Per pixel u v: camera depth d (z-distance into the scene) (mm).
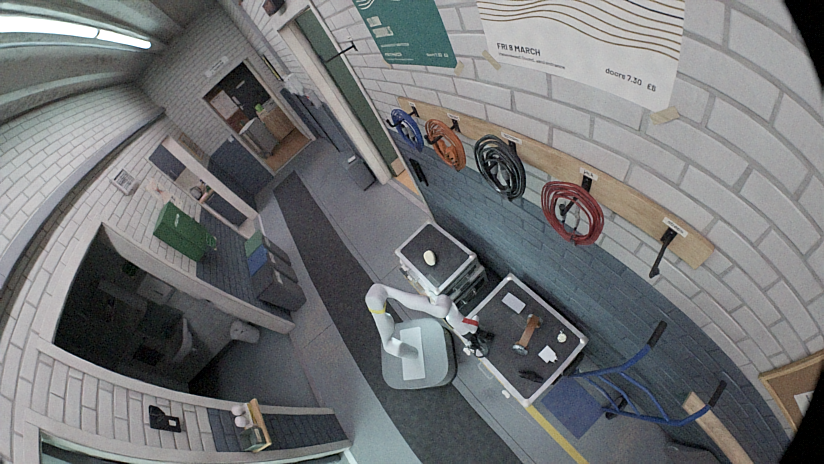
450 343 1721
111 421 434
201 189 3950
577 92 403
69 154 847
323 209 3398
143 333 1920
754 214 146
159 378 2241
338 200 3360
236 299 1953
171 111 2999
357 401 1837
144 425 566
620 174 439
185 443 675
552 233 868
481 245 1724
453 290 1584
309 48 1847
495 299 1337
